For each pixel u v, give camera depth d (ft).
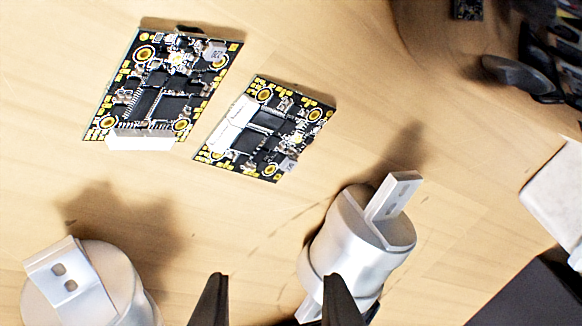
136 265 0.751
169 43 0.565
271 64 0.656
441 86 0.821
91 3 0.519
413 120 0.838
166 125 0.633
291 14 0.628
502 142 0.989
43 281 0.601
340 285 0.428
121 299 0.636
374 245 0.799
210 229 0.776
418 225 1.024
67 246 0.596
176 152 0.669
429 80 0.801
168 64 0.581
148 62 0.569
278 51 0.650
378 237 0.809
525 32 0.586
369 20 0.684
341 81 0.723
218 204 0.754
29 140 0.572
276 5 0.612
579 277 1.515
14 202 0.607
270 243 0.856
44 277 0.599
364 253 0.803
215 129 0.671
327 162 0.805
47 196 0.622
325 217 0.880
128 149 0.616
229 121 0.668
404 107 0.811
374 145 0.831
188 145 0.671
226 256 0.826
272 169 0.744
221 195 0.746
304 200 0.832
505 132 0.974
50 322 0.631
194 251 0.787
